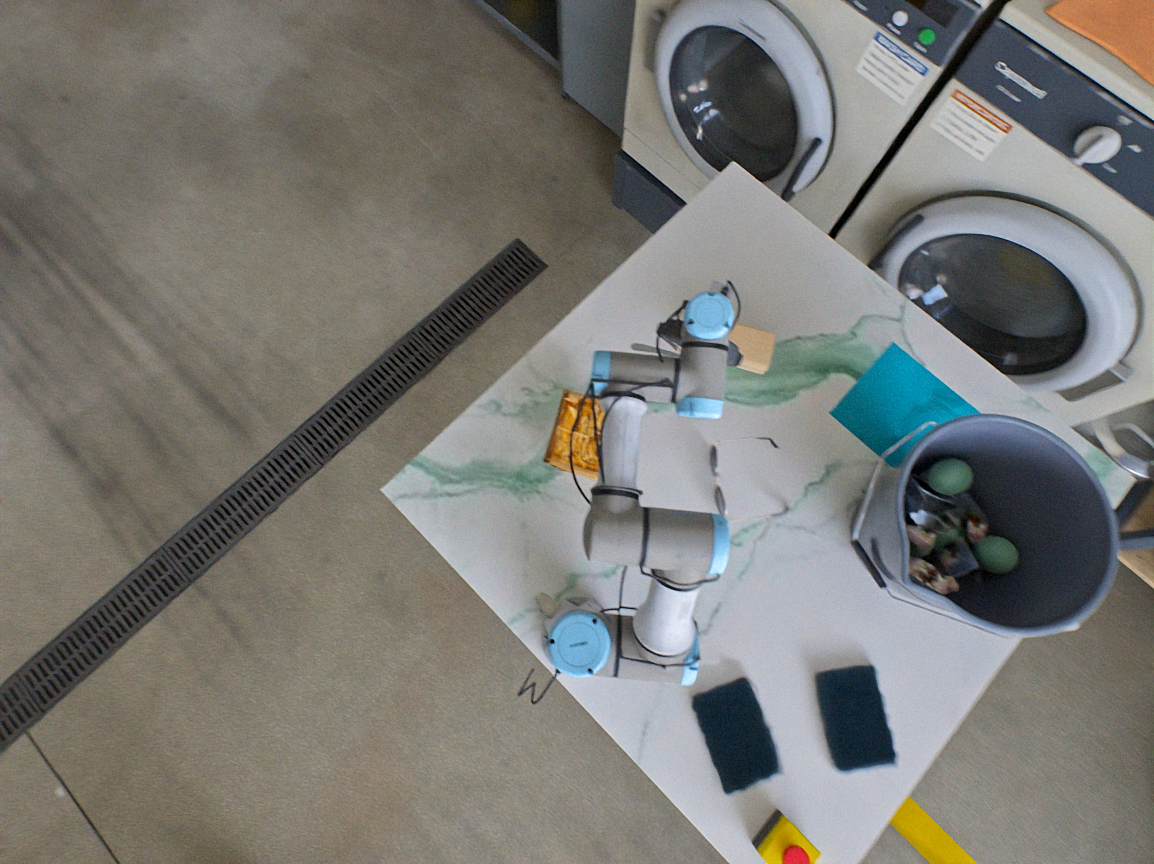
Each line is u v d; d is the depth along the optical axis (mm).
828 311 1229
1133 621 1812
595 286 2087
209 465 1901
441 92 2299
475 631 1779
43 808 1642
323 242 2119
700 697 1019
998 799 1679
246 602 1792
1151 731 1731
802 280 1247
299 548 1836
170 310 2042
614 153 2237
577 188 2193
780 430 1160
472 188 2187
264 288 2068
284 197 2166
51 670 1739
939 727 1023
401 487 1121
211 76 2305
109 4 2393
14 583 1798
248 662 1748
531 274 2097
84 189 2164
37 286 2059
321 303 2056
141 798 1651
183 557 1825
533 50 2359
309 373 1988
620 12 1714
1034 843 1652
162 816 1640
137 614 1780
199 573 1813
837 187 1383
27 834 1625
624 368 792
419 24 2386
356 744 1694
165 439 1922
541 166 2216
